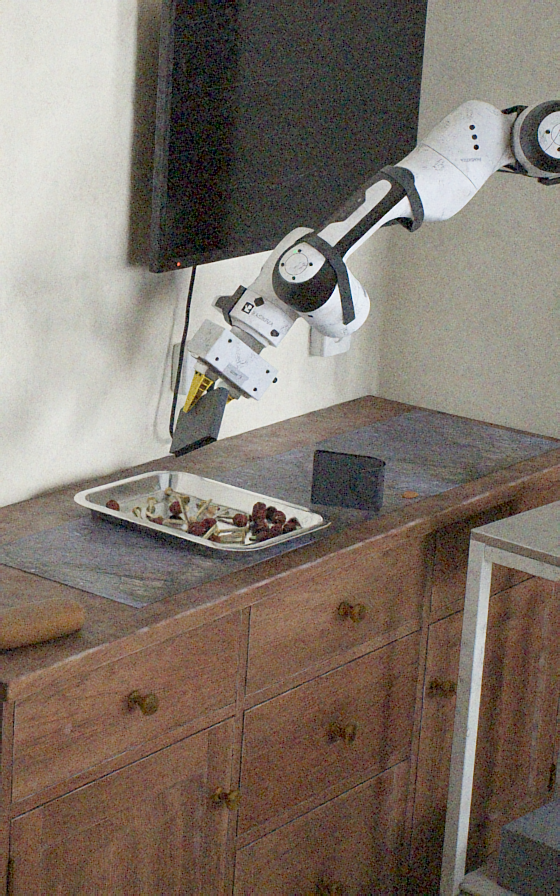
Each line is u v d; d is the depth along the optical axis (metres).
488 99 3.855
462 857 3.437
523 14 3.784
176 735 3.004
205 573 3.083
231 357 3.236
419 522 3.364
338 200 3.749
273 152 3.576
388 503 3.435
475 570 3.315
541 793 3.923
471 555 3.316
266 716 3.169
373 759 3.433
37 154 3.261
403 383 4.070
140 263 3.502
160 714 2.963
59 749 2.806
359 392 4.080
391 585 3.372
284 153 3.600
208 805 3.097
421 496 3.478
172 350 3.612
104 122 3.365
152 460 3.629
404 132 3.868
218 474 3.553
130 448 3.576
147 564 3.110
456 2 3.865
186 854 3.089
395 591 3.385
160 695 2.955
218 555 3.148
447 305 3.980
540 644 3.823
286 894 3.314
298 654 3.204
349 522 3.334
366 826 3.465
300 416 3.925
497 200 3.877
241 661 3.093
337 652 3.287
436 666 3.532
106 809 2.911
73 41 3.273
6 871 2.770
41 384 3.372
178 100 3.358
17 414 3.342
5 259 3.252
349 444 3.755
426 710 3.535
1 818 2.741
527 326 3.881
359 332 4.039
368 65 3.740
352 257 3.972
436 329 4.004
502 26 3.814
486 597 3.330
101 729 2.867
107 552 3.155
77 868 2.890
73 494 3.423
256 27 3.475
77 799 2.857
